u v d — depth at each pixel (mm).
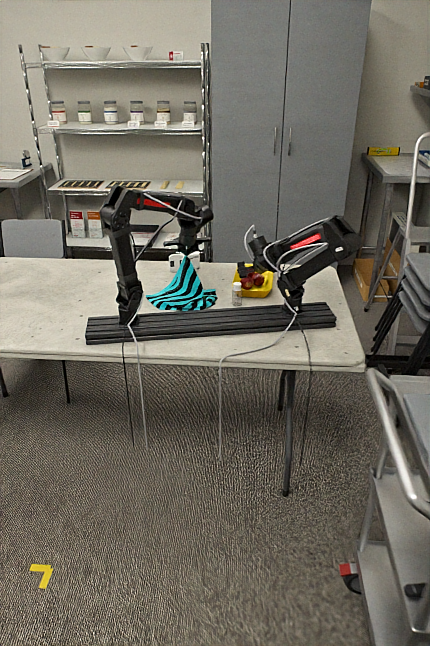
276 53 2904
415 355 2070
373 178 3671
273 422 2364
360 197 3748
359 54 2871
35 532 1843
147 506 1942
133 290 1578
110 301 1880
